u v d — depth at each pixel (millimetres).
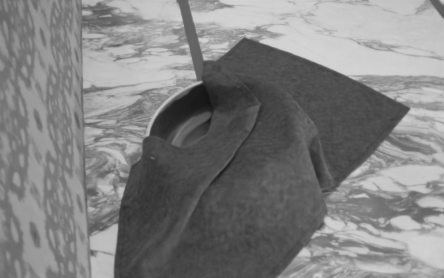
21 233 595
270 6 1247
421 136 960
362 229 855
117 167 994
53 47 951
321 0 1242
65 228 776
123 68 1167
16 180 621
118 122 1066
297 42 1157
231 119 976
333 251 837
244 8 1253
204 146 920
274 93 961
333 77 1073
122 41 1227
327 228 865
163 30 1235
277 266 828
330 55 1120
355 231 855
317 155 915
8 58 686
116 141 1035
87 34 1261
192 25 1234
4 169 590
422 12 1180
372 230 852
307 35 1168
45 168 748
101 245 891
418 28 1146
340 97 1037
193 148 932
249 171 855
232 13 1246
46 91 843
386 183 905
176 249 864
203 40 1195
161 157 884
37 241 642
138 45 1211
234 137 913
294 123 904
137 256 848
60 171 823
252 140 906
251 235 858
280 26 1197
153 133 960
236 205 847
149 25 1253
